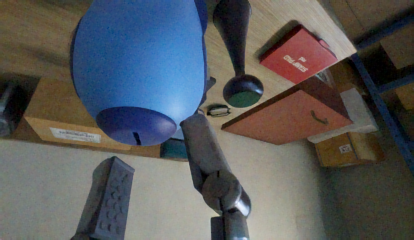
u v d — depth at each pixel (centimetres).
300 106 71.3
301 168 136.7
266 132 98.0
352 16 117.5
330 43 30.4
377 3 110.0
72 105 37.4
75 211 51.0
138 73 11.7
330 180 159.6
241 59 20.9
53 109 35.3
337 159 125.8
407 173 124.7
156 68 12.1
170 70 12.6
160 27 12.4
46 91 35.9
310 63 32.6
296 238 103.4
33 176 48.5
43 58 32.2
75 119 36.7
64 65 34.0
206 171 5.5
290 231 102.5
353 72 137.4
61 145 51.9
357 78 137.4
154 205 64.1
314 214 123.9
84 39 12.1
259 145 115.3
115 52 11.5
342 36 29.1
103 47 11.5
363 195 141.4
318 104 70.1
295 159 136.3
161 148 30.5
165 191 68.3
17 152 48.4
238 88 17.8
